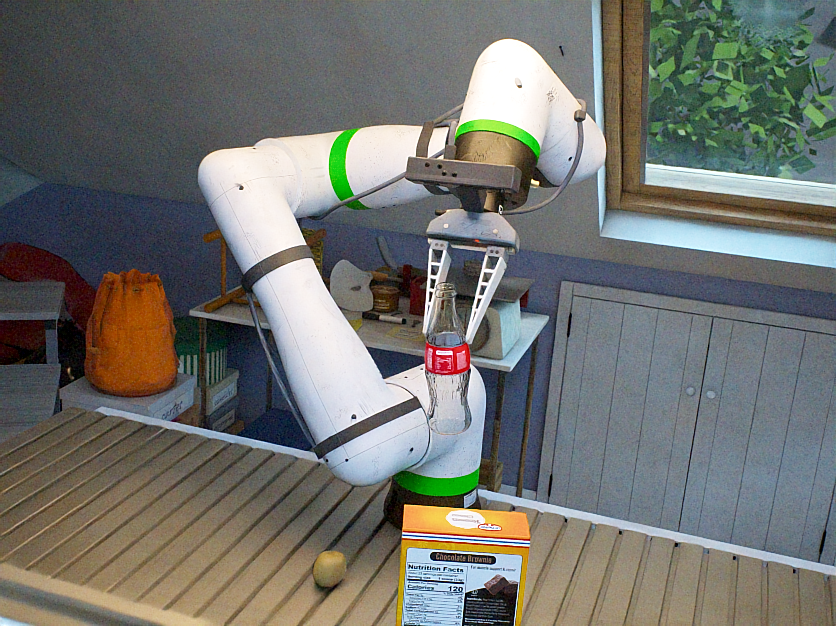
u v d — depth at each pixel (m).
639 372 3.257
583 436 3.377
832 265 2.901
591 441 3.372
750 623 1.353
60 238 3.866
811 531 3.211
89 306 3.841
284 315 1.373
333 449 1.340
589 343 3.285
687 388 3.196
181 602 1.310
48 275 3.901
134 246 3.767
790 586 1.450
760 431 3.180
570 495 3.448
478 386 1.503
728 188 2.978
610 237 3.082
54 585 0.244
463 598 1.201
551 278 3.280
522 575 1.190
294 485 1.651
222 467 1.689
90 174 3.665
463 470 1.503
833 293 3.011
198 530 1.487
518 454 3.482
